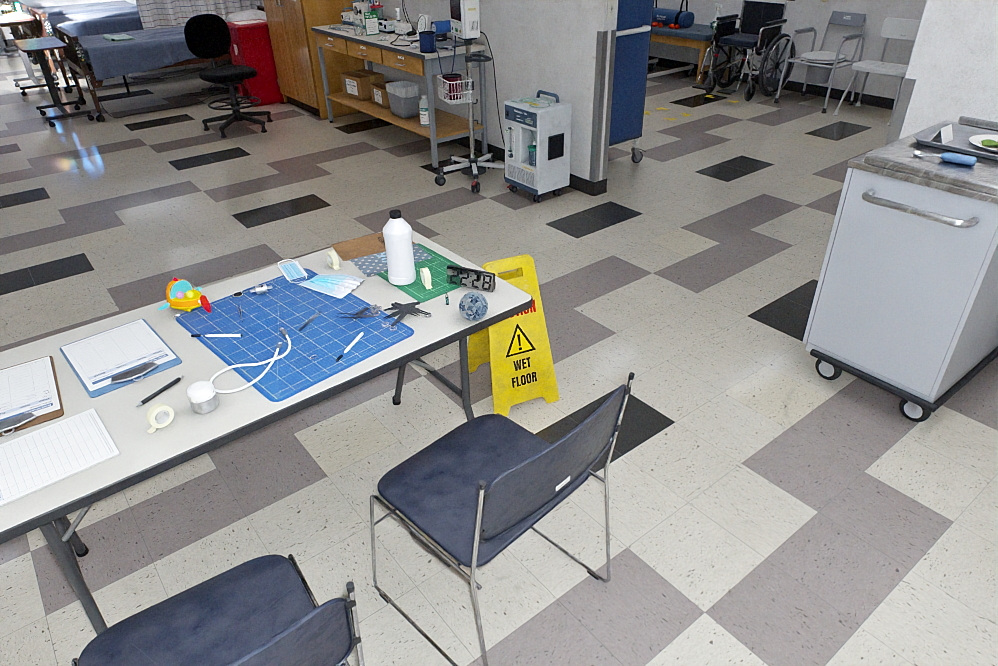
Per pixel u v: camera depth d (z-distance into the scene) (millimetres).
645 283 3675
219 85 8094
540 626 1942
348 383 1724
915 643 1874
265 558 1631
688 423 2683
